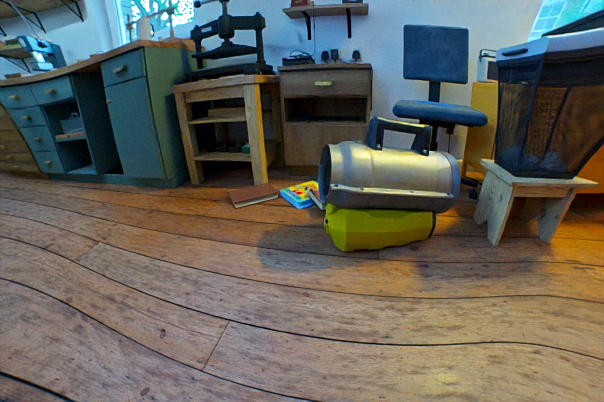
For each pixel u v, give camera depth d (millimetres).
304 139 1380
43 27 1776
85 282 679
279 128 1641
